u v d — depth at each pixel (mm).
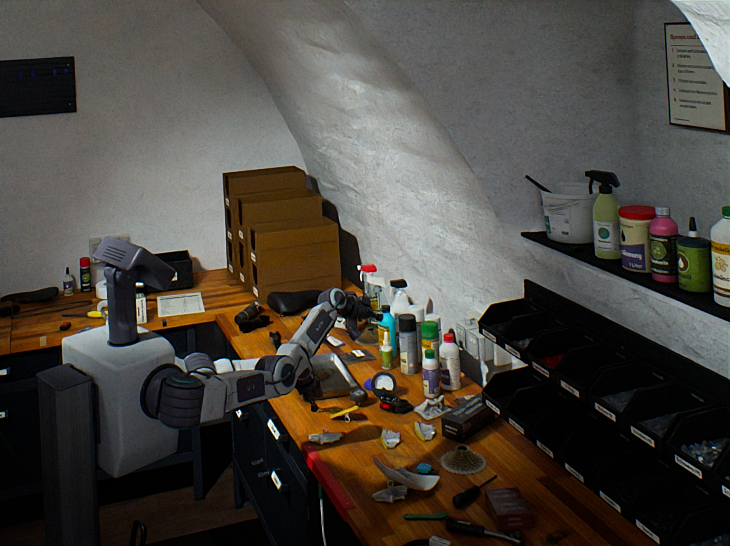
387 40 2666
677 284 2109
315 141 4304
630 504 1961
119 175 4446
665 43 2558
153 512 3769
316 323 2363
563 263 2456
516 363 2902
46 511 2009
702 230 2497
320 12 2990
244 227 4177
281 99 4493
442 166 2889
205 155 4590
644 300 2142
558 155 2689
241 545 3500
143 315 3789
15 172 4287
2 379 3608
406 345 3115
